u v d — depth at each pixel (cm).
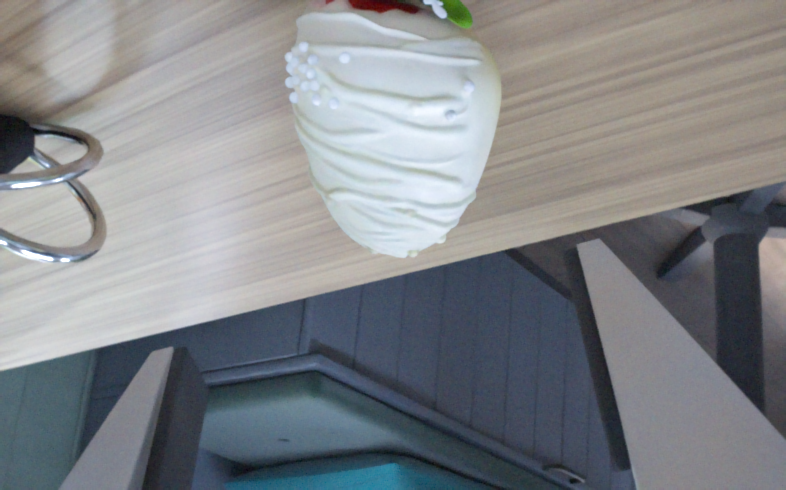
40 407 167.4
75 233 34.5
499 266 193.8
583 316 12.8
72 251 25.4
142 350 170.9
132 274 37.1
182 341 165.7
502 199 29.9
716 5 21.5
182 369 14.5
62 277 37.9
